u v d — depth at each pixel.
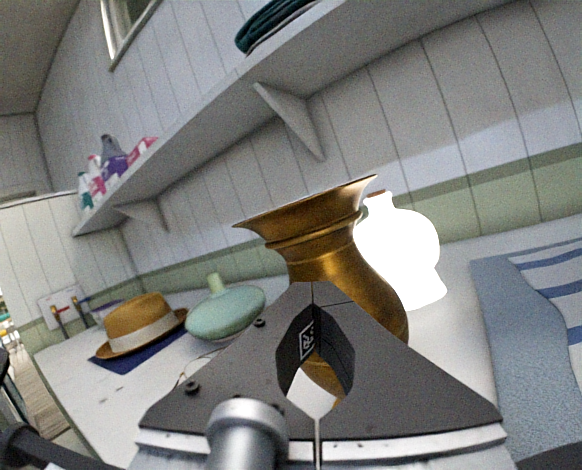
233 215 0.933
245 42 0.478
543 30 0.349
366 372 0.065
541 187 0.456
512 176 0.483
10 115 1.735
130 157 0.842
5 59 1.179
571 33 0.322
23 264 1.012
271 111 0.678
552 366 0.164
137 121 1.085
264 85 0.515
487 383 0.199
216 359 0.074
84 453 1.395
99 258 1.327
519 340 0.213
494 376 0.195
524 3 0.348
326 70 0.542
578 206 0.418
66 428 1.758
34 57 1.354
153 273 1.381
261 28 0.444
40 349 0.991
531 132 0.438
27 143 1.878
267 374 0.067
